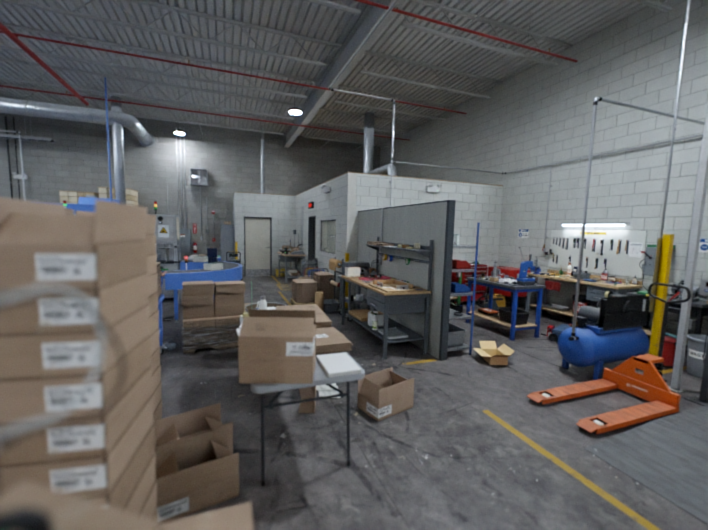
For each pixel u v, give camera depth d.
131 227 1.396
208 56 7.594
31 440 1.135
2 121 10.609
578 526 1.993
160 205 12.369
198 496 2.025
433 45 6.908
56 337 1.123
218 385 3.660
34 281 1.092
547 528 1.974
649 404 3.317
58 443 1.153
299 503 2.111
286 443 2.698
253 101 10.199
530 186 7.749
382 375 3.438
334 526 1.953
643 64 5.635
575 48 6.713
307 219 10.574
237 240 11.737
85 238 1.132
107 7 5.949
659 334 4.333
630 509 2.125
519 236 8.052
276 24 6.371
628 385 3.647
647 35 5.575
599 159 6.316
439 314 4.525
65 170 11.291
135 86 9.354
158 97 10.115
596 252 6.370
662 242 4.269
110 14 6.145
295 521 1.980
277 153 13.607
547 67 7.298
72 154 11.311
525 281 5.483
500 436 2.860
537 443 2.776
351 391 3.596
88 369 1.154
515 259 8.180
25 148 10.872
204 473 2.025
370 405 3.107
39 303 1.100
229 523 1.114
